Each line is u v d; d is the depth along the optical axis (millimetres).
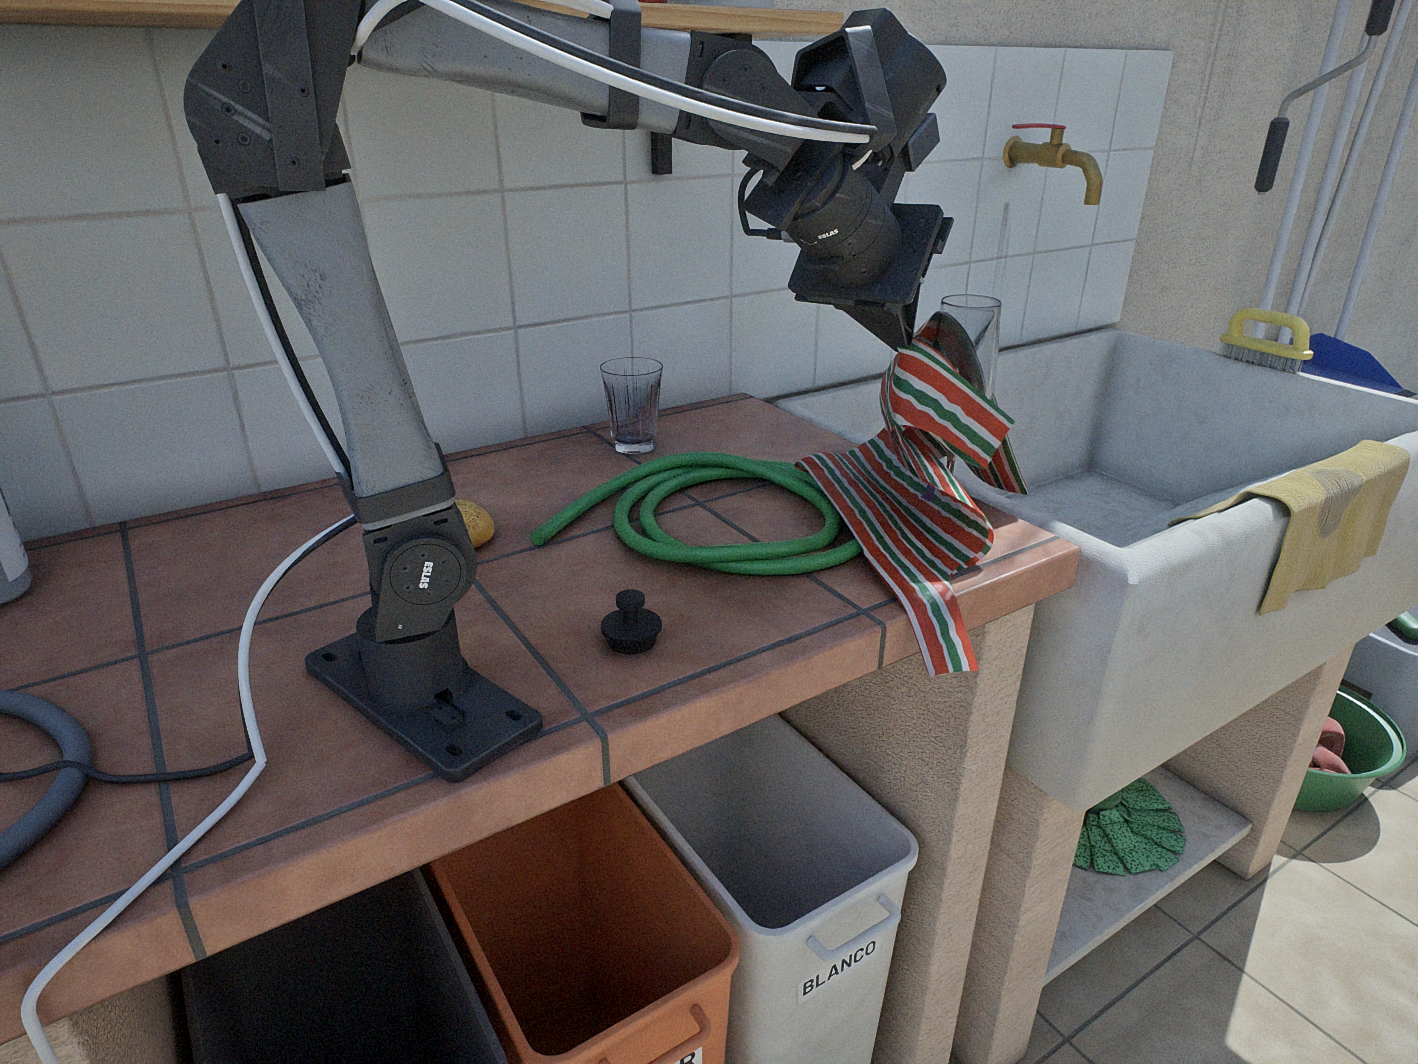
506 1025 829
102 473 870
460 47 458
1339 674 1441
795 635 710
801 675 690
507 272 1013
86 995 469
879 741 1056
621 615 703
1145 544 966
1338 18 1612
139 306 835
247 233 513
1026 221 1442
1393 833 1699
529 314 1045
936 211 625
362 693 626
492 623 725
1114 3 1379
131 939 471
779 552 788
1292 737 1461
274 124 434
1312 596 1107
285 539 856
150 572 799
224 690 646
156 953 482
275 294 893
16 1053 492
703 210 1118
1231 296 1877
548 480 981
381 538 555
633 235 1079
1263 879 1601
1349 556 1091
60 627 720
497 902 1234
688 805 1377
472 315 1009
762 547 783
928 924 1062
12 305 784
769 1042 1005
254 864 504
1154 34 1453
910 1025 1148
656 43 491
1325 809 1740
